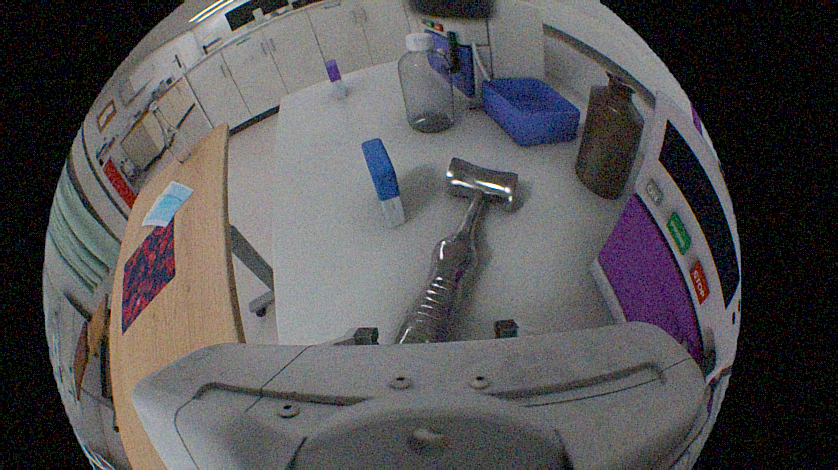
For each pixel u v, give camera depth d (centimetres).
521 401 6.7
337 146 36.0
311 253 28.5
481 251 25.4
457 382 7.7
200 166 52.8
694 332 8.9
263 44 158.5
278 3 144.9
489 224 26.5
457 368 8.4
